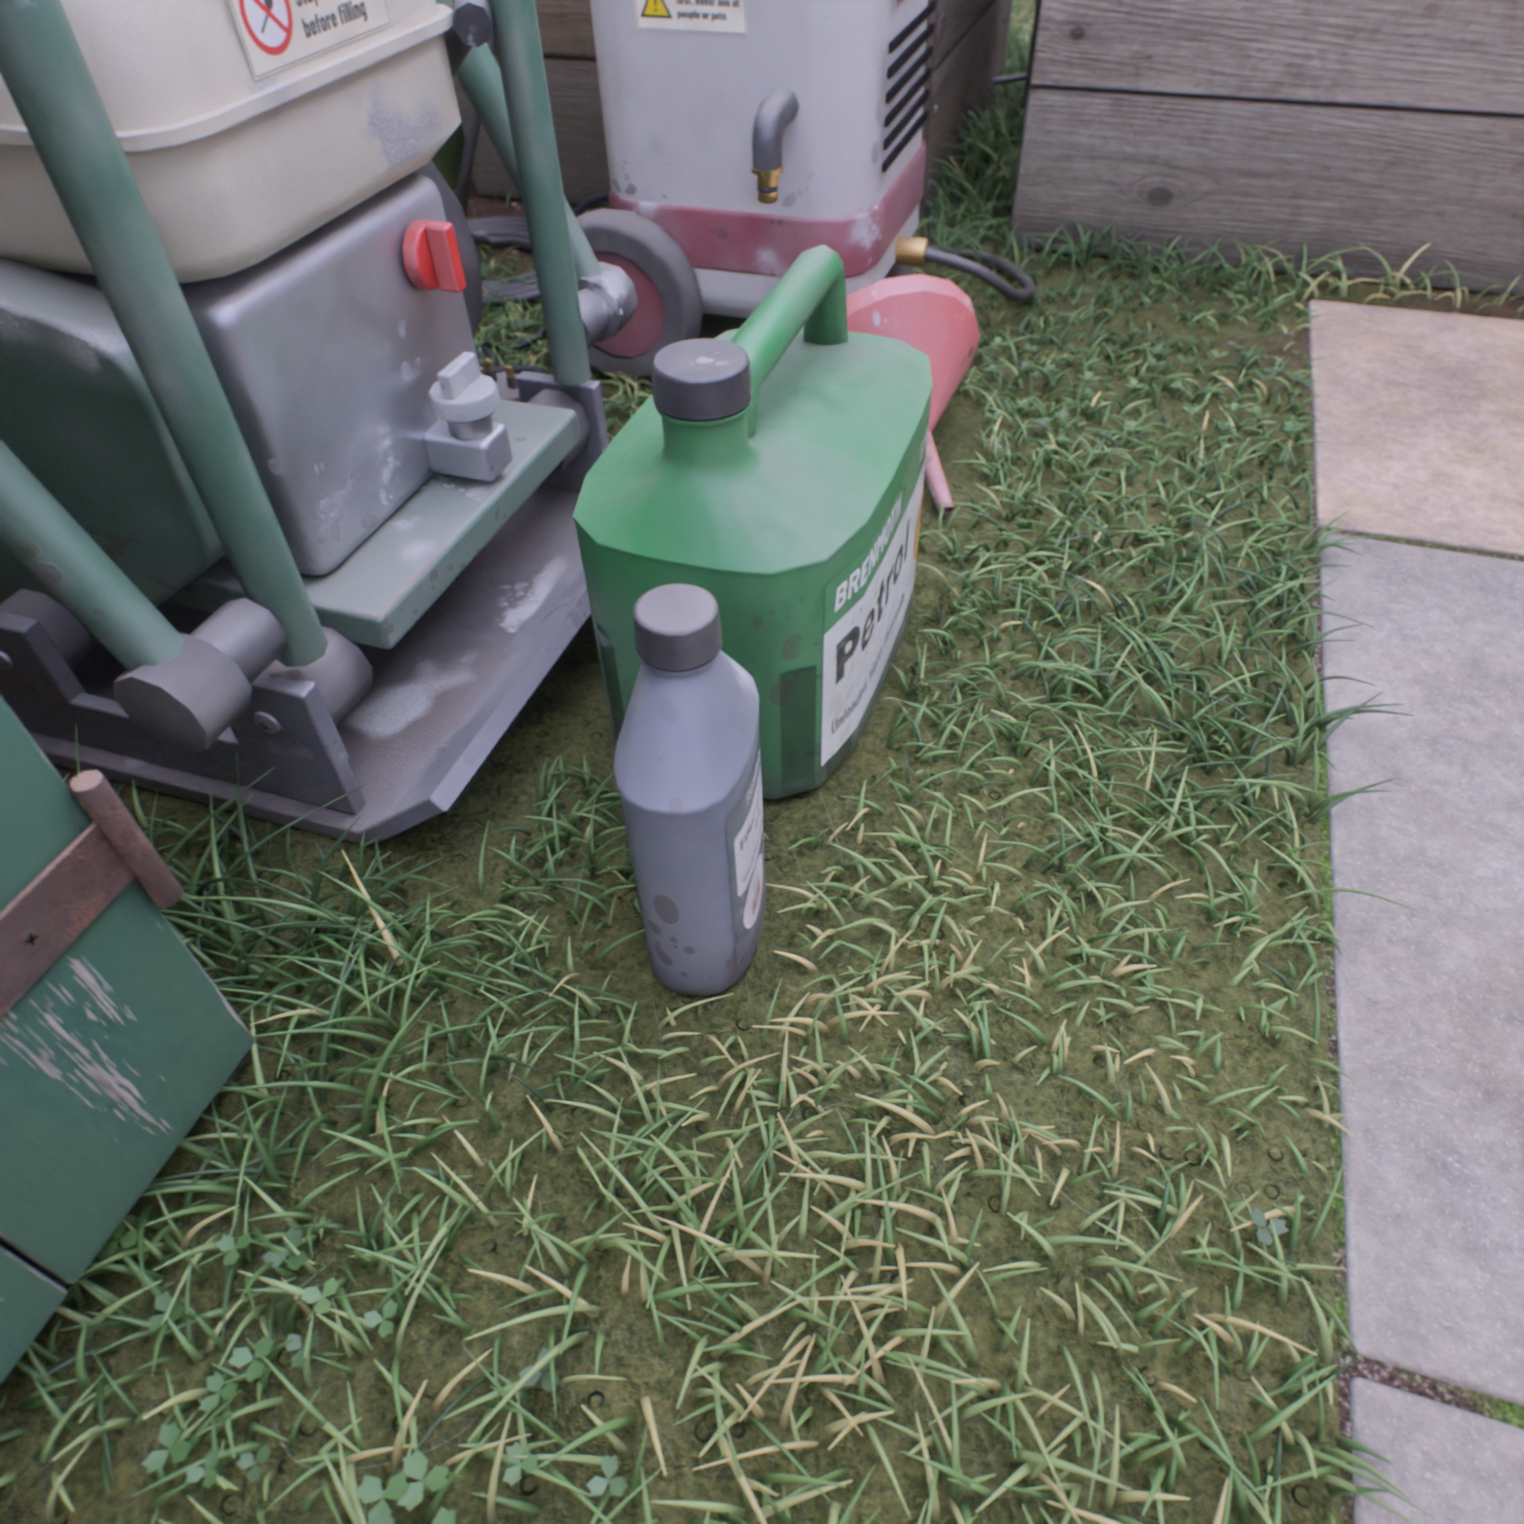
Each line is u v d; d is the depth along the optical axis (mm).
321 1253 424
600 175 1224
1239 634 683
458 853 570
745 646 509
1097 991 501
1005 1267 406
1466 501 782
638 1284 414
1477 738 612
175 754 585
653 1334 401
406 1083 476
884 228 871
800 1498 349
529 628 656
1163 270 1081
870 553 524
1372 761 601
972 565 742
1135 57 990
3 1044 332
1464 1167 439
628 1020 474
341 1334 391
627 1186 423
